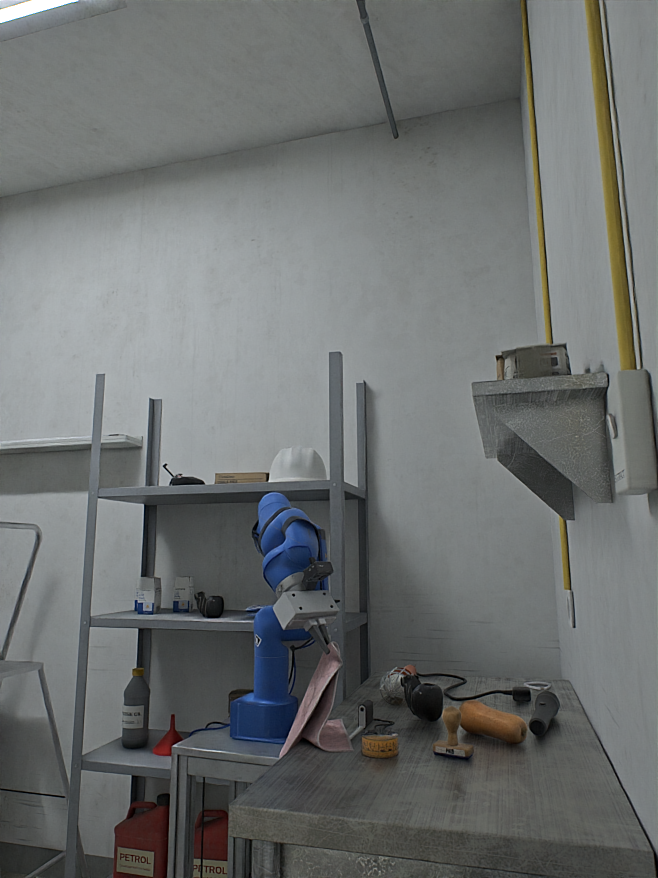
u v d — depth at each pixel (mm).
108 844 2272
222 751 1305
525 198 2270
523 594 2037
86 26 2019
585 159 931
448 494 2159
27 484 2647
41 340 2762
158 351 2584
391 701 1419
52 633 2488
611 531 892
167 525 2433
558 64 1176
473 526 2118
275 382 2414
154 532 2436
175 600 2198
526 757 1025
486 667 2029
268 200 2567
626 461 609
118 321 2666
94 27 2023
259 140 2585
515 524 2082
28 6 1858
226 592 2318
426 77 2246
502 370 1057
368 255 2401
